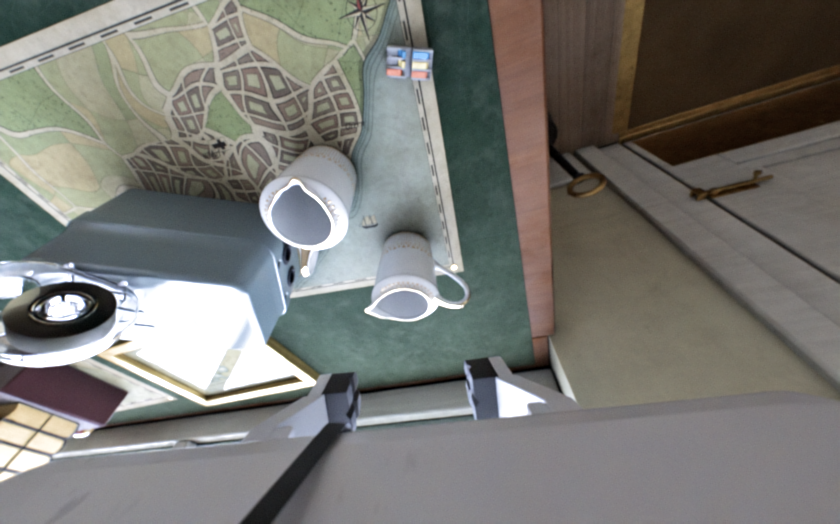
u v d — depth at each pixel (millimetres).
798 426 55
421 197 330
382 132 284
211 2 223
